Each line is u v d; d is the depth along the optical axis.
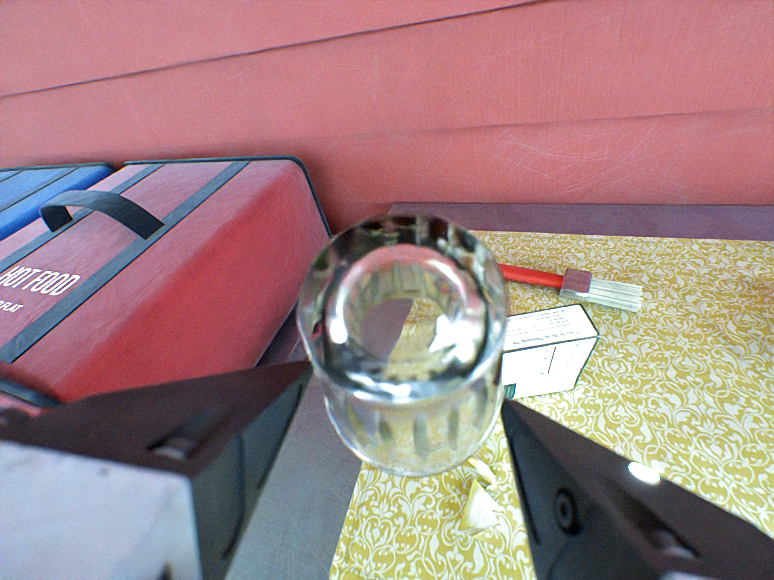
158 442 0.053
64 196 0.437
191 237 0.408
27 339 0.324
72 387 0.280
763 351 0.297
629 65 0.368
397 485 0.277
